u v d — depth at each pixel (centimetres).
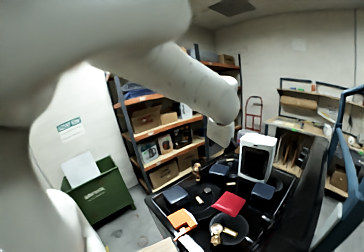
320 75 112.2
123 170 219.0
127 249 136.2
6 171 5.1
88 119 155.4
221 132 43.4
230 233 46.7
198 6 110.8
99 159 182.9
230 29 175.6
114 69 12.2
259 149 58.2
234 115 27.4
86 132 160.3
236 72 228.2
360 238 69.0
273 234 18.3
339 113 29.1
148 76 14.9
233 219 52.2
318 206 19.0
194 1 97.8
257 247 21.1
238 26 160.6
